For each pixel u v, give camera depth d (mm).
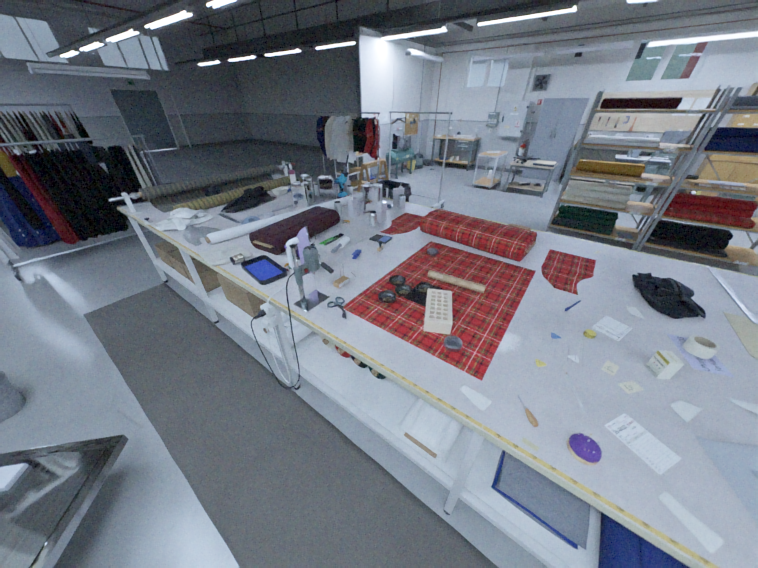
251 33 11435
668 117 5760
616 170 3735
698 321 1267
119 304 2816
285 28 10347
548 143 6798
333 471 1540
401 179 7325
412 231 2150
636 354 1103
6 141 4312
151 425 1770
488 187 6420
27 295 2961
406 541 1297
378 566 1229
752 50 4891
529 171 7306
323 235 2090
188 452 1628
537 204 5514
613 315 1303
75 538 1320
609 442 820
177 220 2174
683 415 888
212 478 1516
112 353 2270
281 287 1505
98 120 10055
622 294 1443
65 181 3372
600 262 1728
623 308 1346
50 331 2498
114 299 2897
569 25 6026
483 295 1436
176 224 2158
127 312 2709
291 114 12150
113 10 9502
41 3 8387
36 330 2510
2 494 1208
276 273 1611
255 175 3264
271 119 13073
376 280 1562
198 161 9549
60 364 2185
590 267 1674
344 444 1661
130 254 3748
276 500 1431
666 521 669
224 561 1249
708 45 5175
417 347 1134
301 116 11851
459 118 8157
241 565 1234
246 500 1432
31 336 2447
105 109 10101
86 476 1260
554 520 1084
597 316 1297
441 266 1689
